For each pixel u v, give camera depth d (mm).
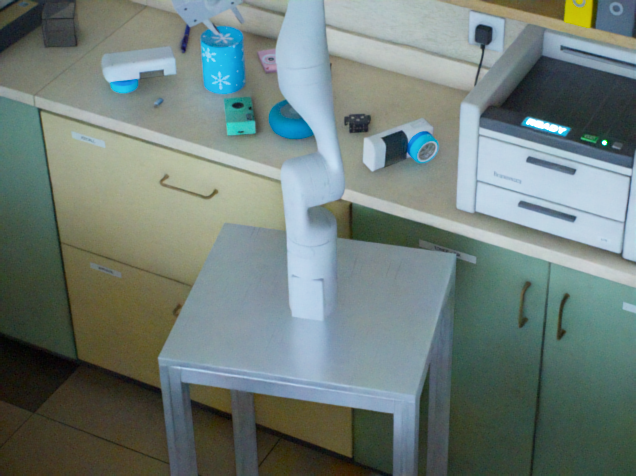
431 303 2951
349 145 3359
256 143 3359
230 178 3381
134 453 3873
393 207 3201
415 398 2753
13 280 3930
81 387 4057
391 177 3267
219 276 3005
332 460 3863
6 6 3807
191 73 3581
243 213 3424
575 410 3309
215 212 3462
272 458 3865
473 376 3389
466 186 3122
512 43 3192
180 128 3401
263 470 3833
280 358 2822
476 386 3402
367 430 3646
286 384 2798
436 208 3183
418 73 3571
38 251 3820
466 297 3266
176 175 3451
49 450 3877
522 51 3167
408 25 3530
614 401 3244
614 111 3104
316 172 2729
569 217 3035
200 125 3411
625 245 3027
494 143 3030
